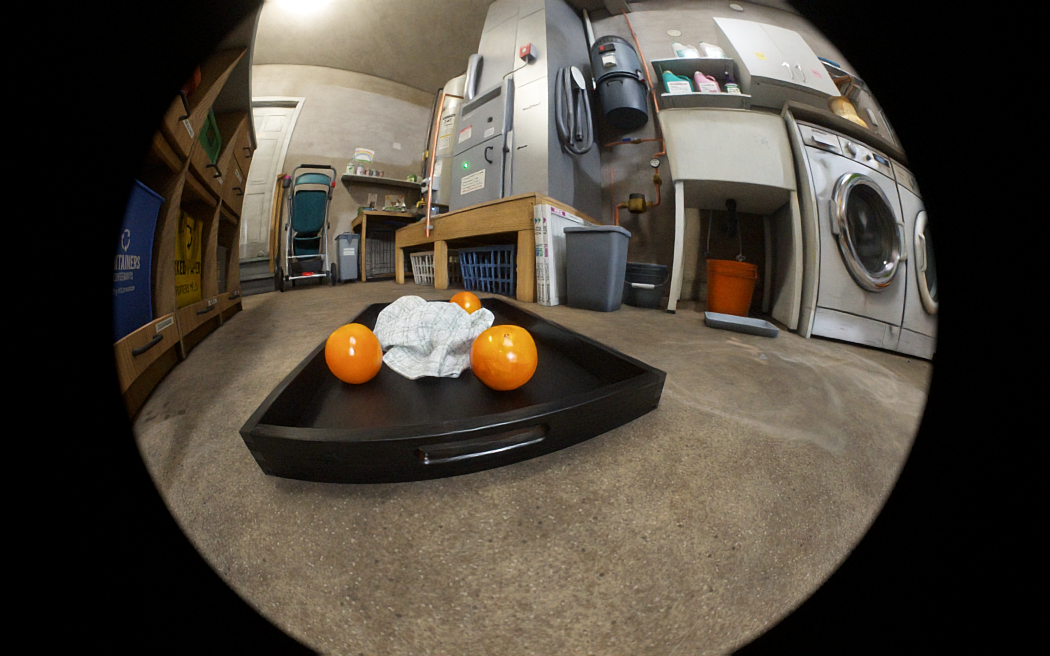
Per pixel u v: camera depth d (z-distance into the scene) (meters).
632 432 0.198
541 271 0.881
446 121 1.418
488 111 1.029
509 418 0.159
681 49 0.621
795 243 0.445
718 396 0.237
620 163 1.318
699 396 0.245
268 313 0.600
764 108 0.553
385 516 0.096
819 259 0.360
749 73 0.382
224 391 0.135
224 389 0.139
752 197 0.607
